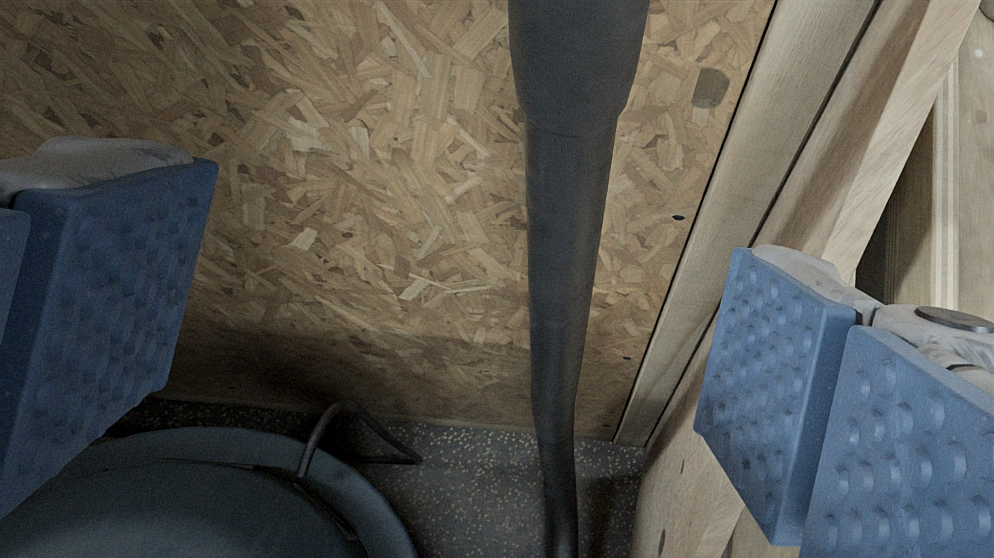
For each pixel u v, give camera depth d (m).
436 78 0.450
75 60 0.445
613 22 0.269
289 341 0.825
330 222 0.600
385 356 0.857
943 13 0.325
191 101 0.475
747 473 0.099
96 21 0.417
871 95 0.377
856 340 0.083
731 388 0.111
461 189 0.554
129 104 0.479
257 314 0.763
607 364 0.861
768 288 0.105
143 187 0.079
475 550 1.063
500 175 0.537
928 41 0.333
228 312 0.760
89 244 0.069
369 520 0.709
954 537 0.063
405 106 0.473
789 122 0.476
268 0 0.400
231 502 0.633
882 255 0.589
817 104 0.460
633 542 1.072
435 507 1.070
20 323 0.066
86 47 0.435
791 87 0.448
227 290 0.715
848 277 0.420
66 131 0.505
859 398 0.079
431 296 0.715
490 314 0.748
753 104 0.462
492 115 0.479
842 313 0.092
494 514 1.086
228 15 0.411
